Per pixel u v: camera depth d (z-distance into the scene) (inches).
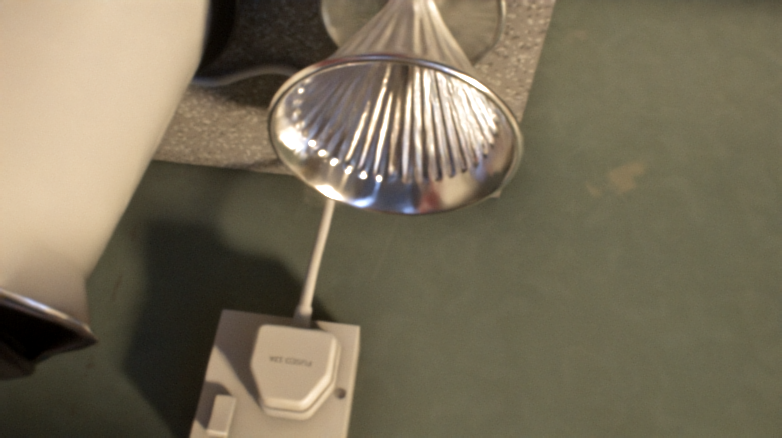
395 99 15.23
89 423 17.47
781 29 24.75
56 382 18.00
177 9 12.79
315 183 14.55
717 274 19.73
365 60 11.27
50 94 10.44
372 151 15.05
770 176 21.48
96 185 11.02
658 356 18.47
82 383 17.99
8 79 10.07
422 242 20.20
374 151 15.07
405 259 19.91
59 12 10.78
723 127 22.46
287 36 16.49
